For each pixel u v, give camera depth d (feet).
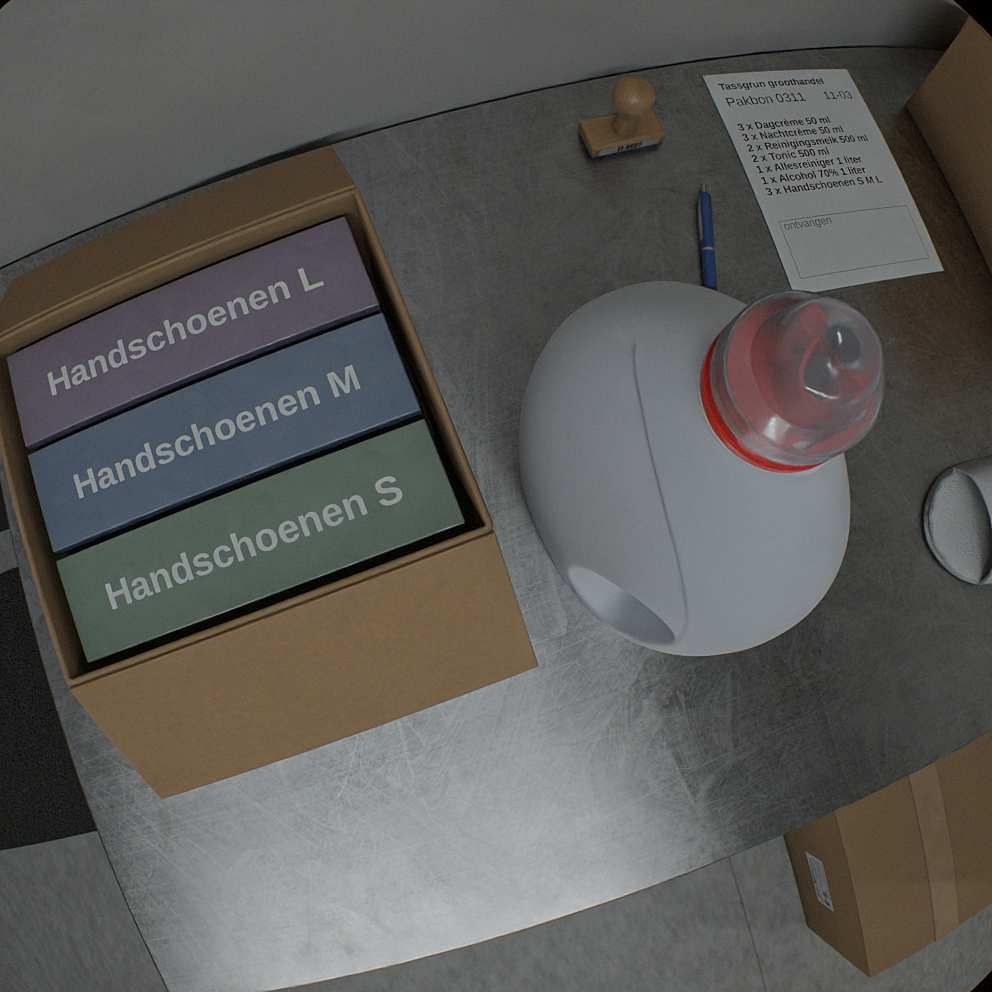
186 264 1.570
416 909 1.795
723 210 2.052
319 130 2.048
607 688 1.877
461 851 1.818
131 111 1.680
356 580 1.463
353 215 1.650
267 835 1.813
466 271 2.011
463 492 1.744
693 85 2.109
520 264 2.017
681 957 4.420
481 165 2.055
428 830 1.823
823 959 4.414
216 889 1.789
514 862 1.816
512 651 1.635
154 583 1.488
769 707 1.877
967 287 2.045
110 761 1.826
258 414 1.536
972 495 1.923
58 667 1.855
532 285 2.010
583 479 1.176
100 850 4.437
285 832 1.815
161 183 2.019
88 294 1.529
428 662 1.594
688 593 1.076
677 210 2.049
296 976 1.761
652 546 1.078
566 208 2.042
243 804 1.822
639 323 1.010
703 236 2.012
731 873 4.500
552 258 2.021
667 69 2.115
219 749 1.581
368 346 1.559
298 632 1.480
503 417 1.961
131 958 4.335
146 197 2.054
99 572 1.488
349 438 1.548
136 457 1.520
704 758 1.858
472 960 4.403
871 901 3.510
